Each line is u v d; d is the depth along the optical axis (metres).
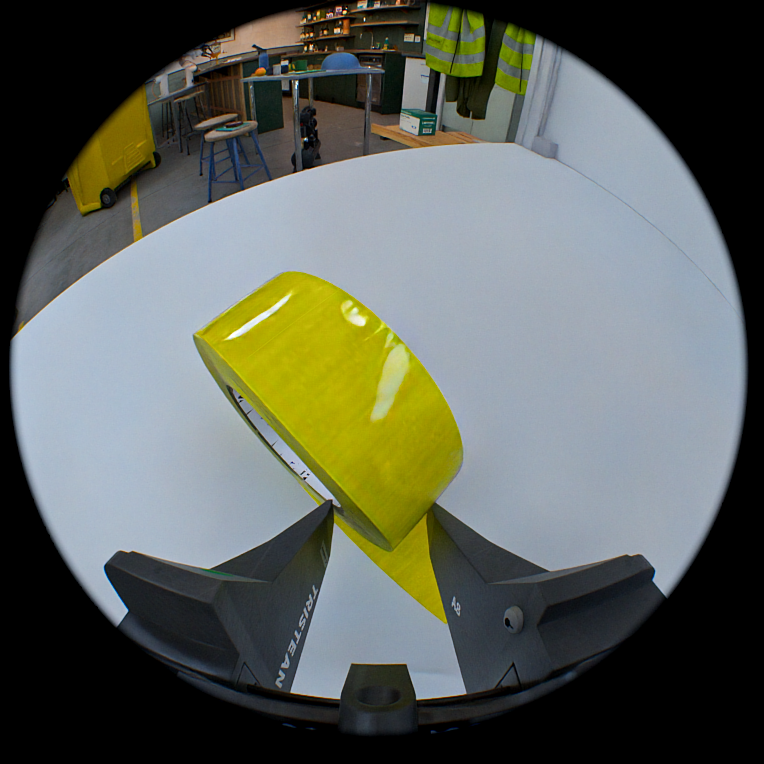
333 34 3.049
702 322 0.252
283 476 0.151
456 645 0.069
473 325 0.211
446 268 0.242
